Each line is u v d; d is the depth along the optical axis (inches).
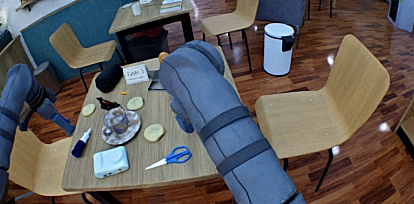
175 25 122.01
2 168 10.93
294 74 77.31
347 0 139.93
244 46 95.06
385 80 25.21
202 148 24.86
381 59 78.66
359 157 48.75
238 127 10.22
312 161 51.47
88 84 91.17
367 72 29.61
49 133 71.11
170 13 57.96
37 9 69.34
